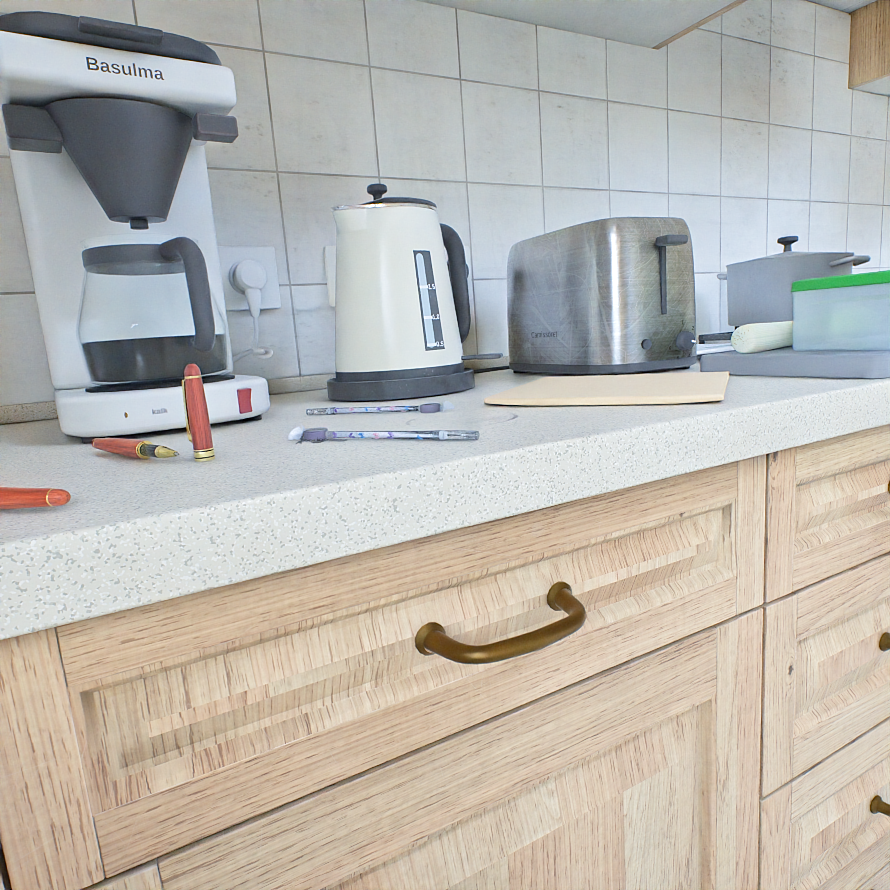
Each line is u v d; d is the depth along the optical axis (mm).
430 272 699
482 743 413
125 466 403
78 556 263
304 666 348
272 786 345
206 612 316
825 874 662
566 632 377
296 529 308
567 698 445
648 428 416
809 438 505
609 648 460
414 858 406
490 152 1002
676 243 730
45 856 294
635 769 496
